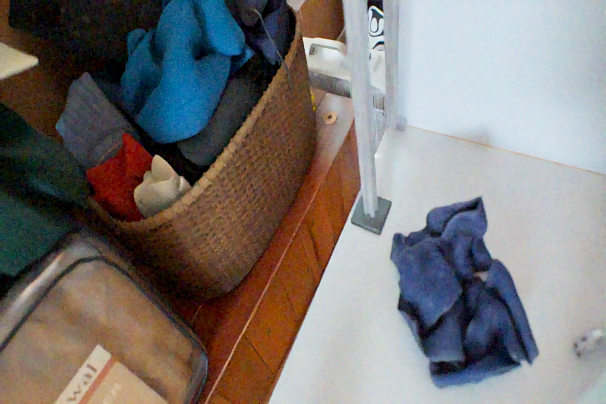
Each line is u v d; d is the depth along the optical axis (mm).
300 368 546
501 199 605
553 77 529
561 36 489
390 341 533
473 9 528
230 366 926
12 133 479
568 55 499
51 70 852
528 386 463
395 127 741
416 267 515
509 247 560
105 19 656
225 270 862
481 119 639
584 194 573
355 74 449
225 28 674
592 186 577
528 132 606
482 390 473
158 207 688
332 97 1251
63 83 881
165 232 696
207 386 839
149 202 671
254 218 859
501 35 530
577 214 560
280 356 1186
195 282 840
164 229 692
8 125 497
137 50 648
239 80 724
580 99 528
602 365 455
